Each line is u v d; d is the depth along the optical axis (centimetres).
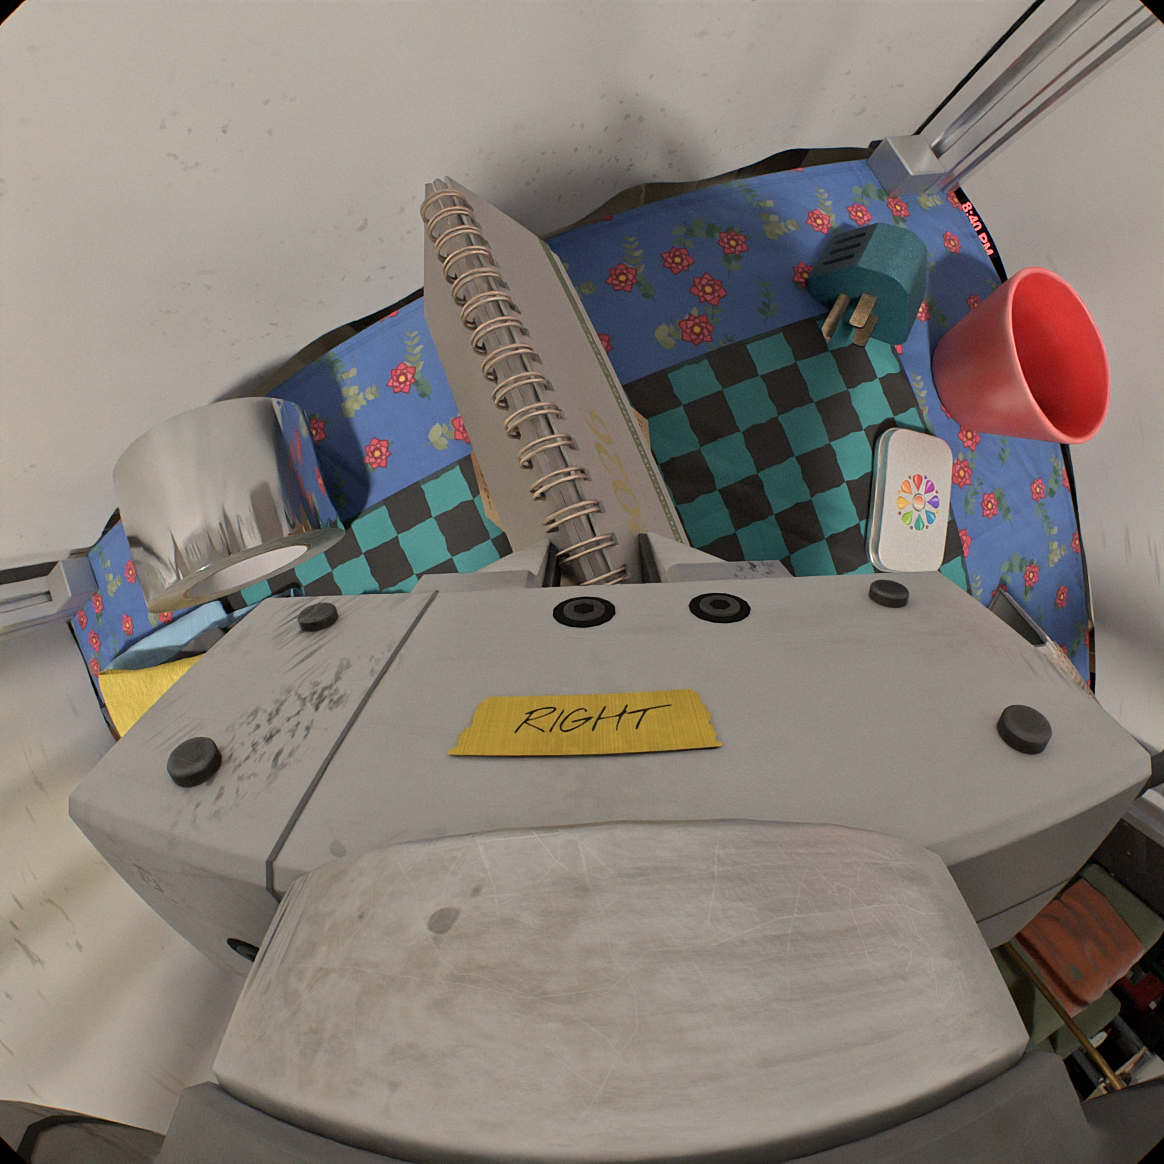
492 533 29.3
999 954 92.5
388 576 30.0
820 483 28.2
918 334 26.4
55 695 28.0
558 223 25.6
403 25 8.6
